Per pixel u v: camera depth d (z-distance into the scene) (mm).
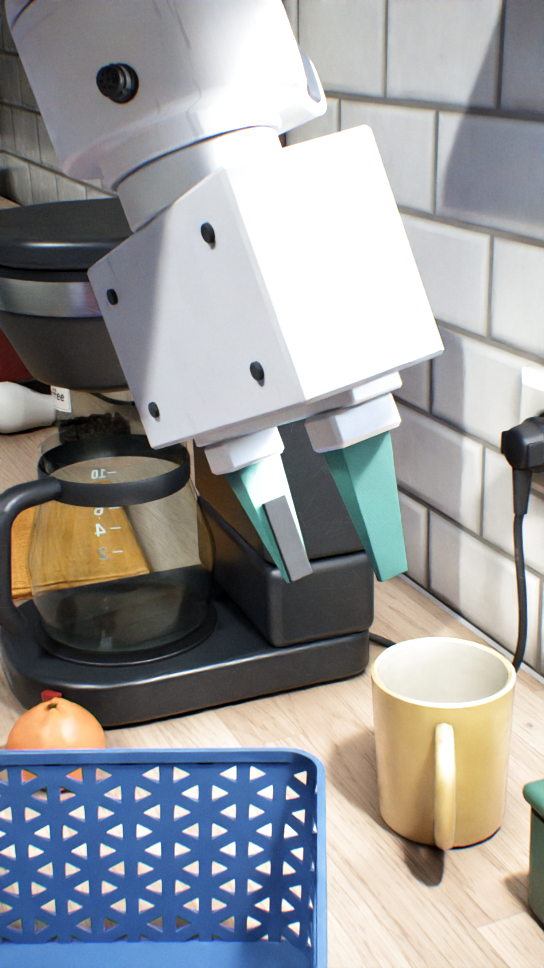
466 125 890
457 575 1002
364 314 391
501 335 891
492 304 896
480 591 975
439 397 981
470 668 772
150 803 643
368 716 877
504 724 723
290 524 485
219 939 667
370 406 405
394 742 726
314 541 869
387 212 397
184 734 862
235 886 655
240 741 852
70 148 420
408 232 984
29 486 836
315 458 849
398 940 672
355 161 393
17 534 1165
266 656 887
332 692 908
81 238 760
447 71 901
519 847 741
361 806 780
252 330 391
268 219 379
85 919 695
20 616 853
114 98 396
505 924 682
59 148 428
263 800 640
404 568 425
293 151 384
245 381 407
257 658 885
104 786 641
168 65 399
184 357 442
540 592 904
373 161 396
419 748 716
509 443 824
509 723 730
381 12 970
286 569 484
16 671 885
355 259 391
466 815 730
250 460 481
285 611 879
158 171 419
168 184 419
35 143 1958
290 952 657
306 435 841
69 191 1834
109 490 841
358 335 389
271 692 898
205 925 663
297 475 848
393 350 394
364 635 915
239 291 390
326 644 902
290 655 892
